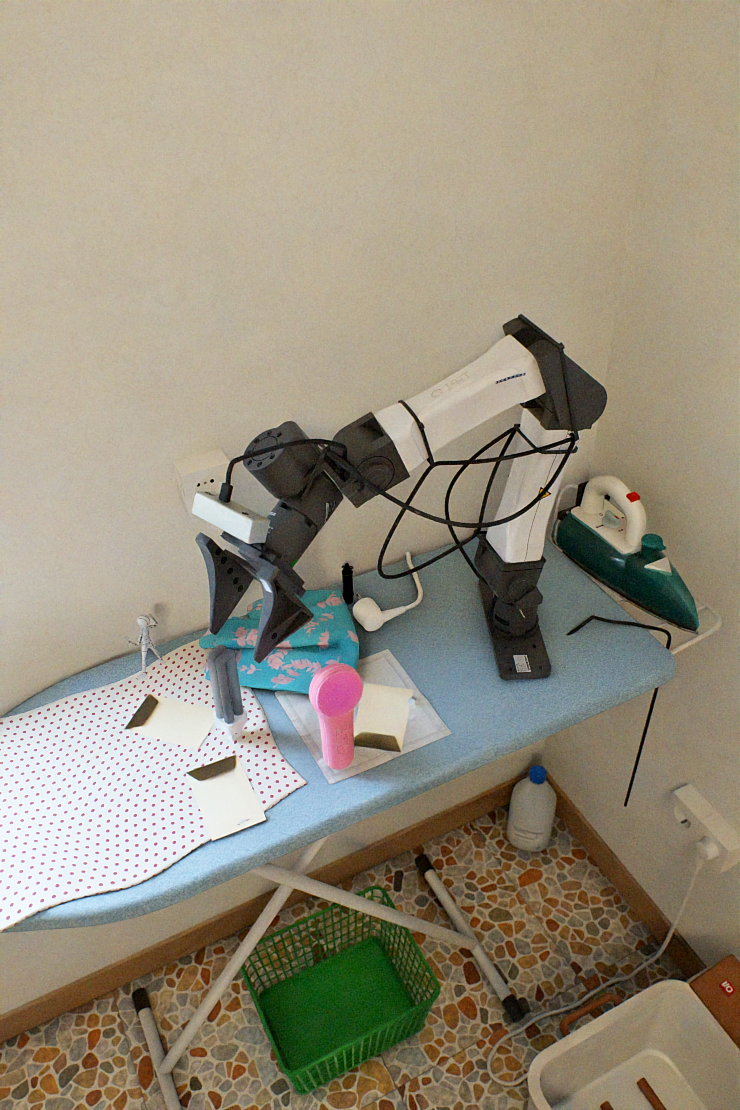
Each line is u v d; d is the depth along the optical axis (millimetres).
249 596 1365
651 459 1416
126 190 958
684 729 1549
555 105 1138
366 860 1936
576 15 1083
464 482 1442
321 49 969
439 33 1019
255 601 1333
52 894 969
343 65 989
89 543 1182
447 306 1234
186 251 1024
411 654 1243
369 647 1255
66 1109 1604
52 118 888
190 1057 1668
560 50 1099
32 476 1091
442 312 1236
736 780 1465
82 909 959
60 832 1031
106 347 1044
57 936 1609
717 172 1138
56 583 1193
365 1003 1736
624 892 1889
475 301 1252
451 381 999
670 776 1629
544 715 1155
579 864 1962
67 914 957
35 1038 1699
